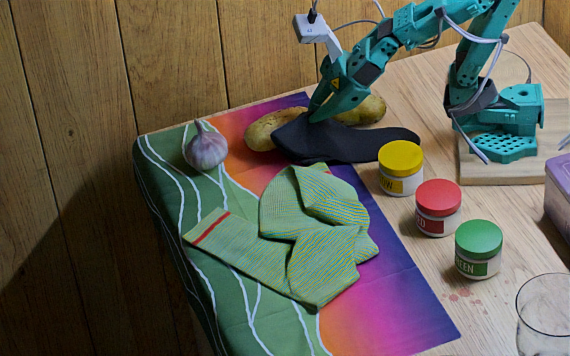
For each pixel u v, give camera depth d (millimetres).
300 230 1619
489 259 1556
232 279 1580
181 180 1715
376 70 1637
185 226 1646
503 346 1496
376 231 1640
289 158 1747
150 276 1995
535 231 1637
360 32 1891
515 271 1586
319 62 1891
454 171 1724
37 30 1658
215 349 1557
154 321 2056
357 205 1642
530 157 1718
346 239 1592
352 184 1707
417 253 1611
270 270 1586
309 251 1590
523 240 1626
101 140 1805
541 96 1702
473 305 1545
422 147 1761
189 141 1776
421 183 1637
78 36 1690
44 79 1706
